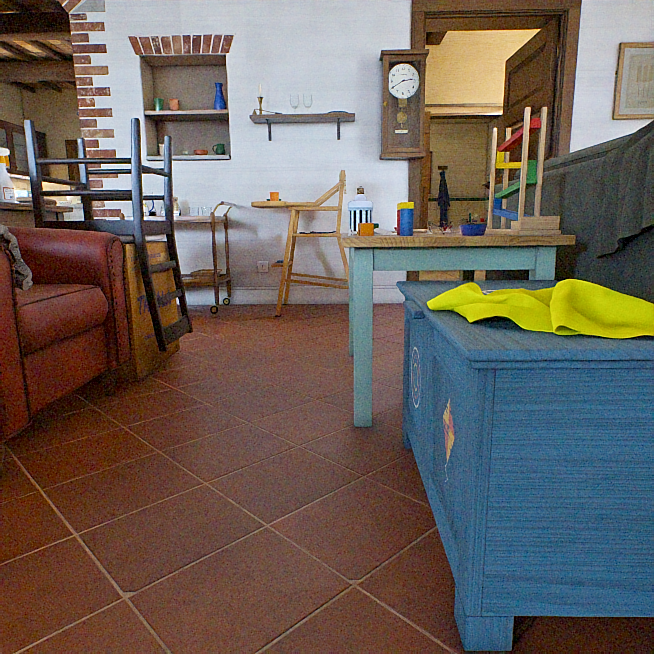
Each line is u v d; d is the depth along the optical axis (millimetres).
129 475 1280
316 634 775
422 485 1215
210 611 824
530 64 4154
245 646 754
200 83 4012
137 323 2050
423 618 805
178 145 4110
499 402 664
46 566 939
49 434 1541
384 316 3470
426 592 861
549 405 663
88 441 1487
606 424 666
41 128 8883
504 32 6595
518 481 685
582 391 658
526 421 668
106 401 1828
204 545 995
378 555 959
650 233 1200
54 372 1467
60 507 1137
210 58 3821
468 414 707
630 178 1217
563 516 694
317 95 3767
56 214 2460
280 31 3686
